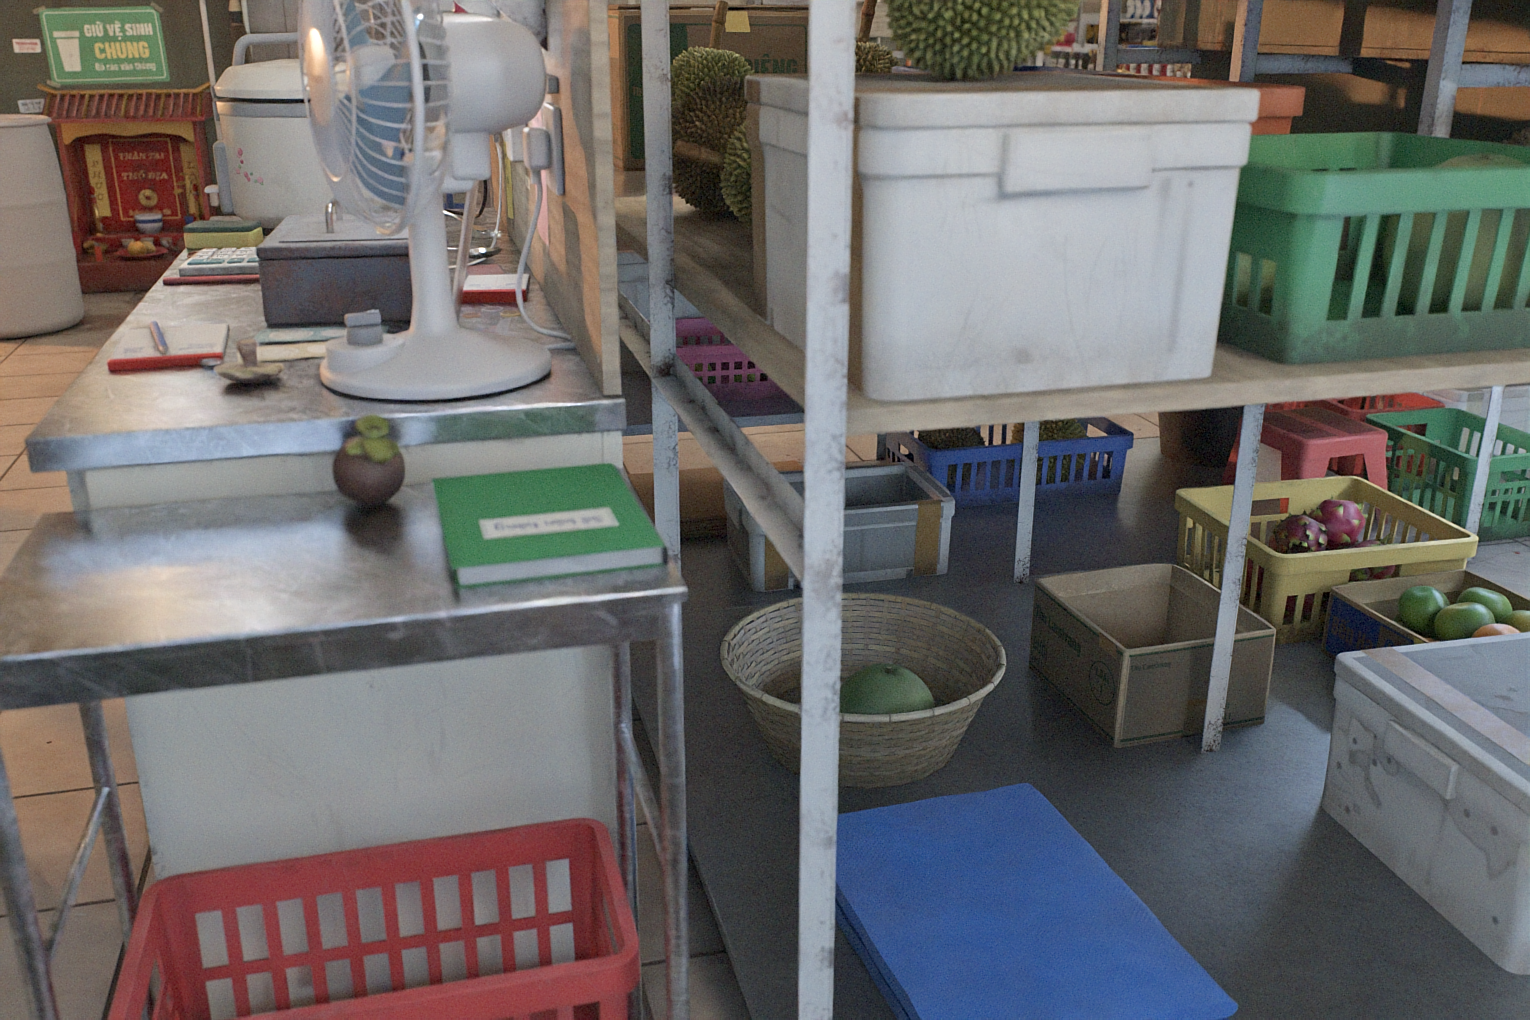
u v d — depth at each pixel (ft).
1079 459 10.011
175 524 3.485
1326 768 6.401
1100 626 7.445
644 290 8.558
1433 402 10.823
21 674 2.805
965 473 10.007
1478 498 9.206
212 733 3.925
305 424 3.692
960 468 9.668
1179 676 6.522
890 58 7.748
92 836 3.579
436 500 3.663
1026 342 3.437
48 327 15.788
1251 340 3.871
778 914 5.351
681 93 7.499
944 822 5.571
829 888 3.646
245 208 6.680
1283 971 5.039
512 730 4.170
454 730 4.120
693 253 5.485
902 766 6.151
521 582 3.135
